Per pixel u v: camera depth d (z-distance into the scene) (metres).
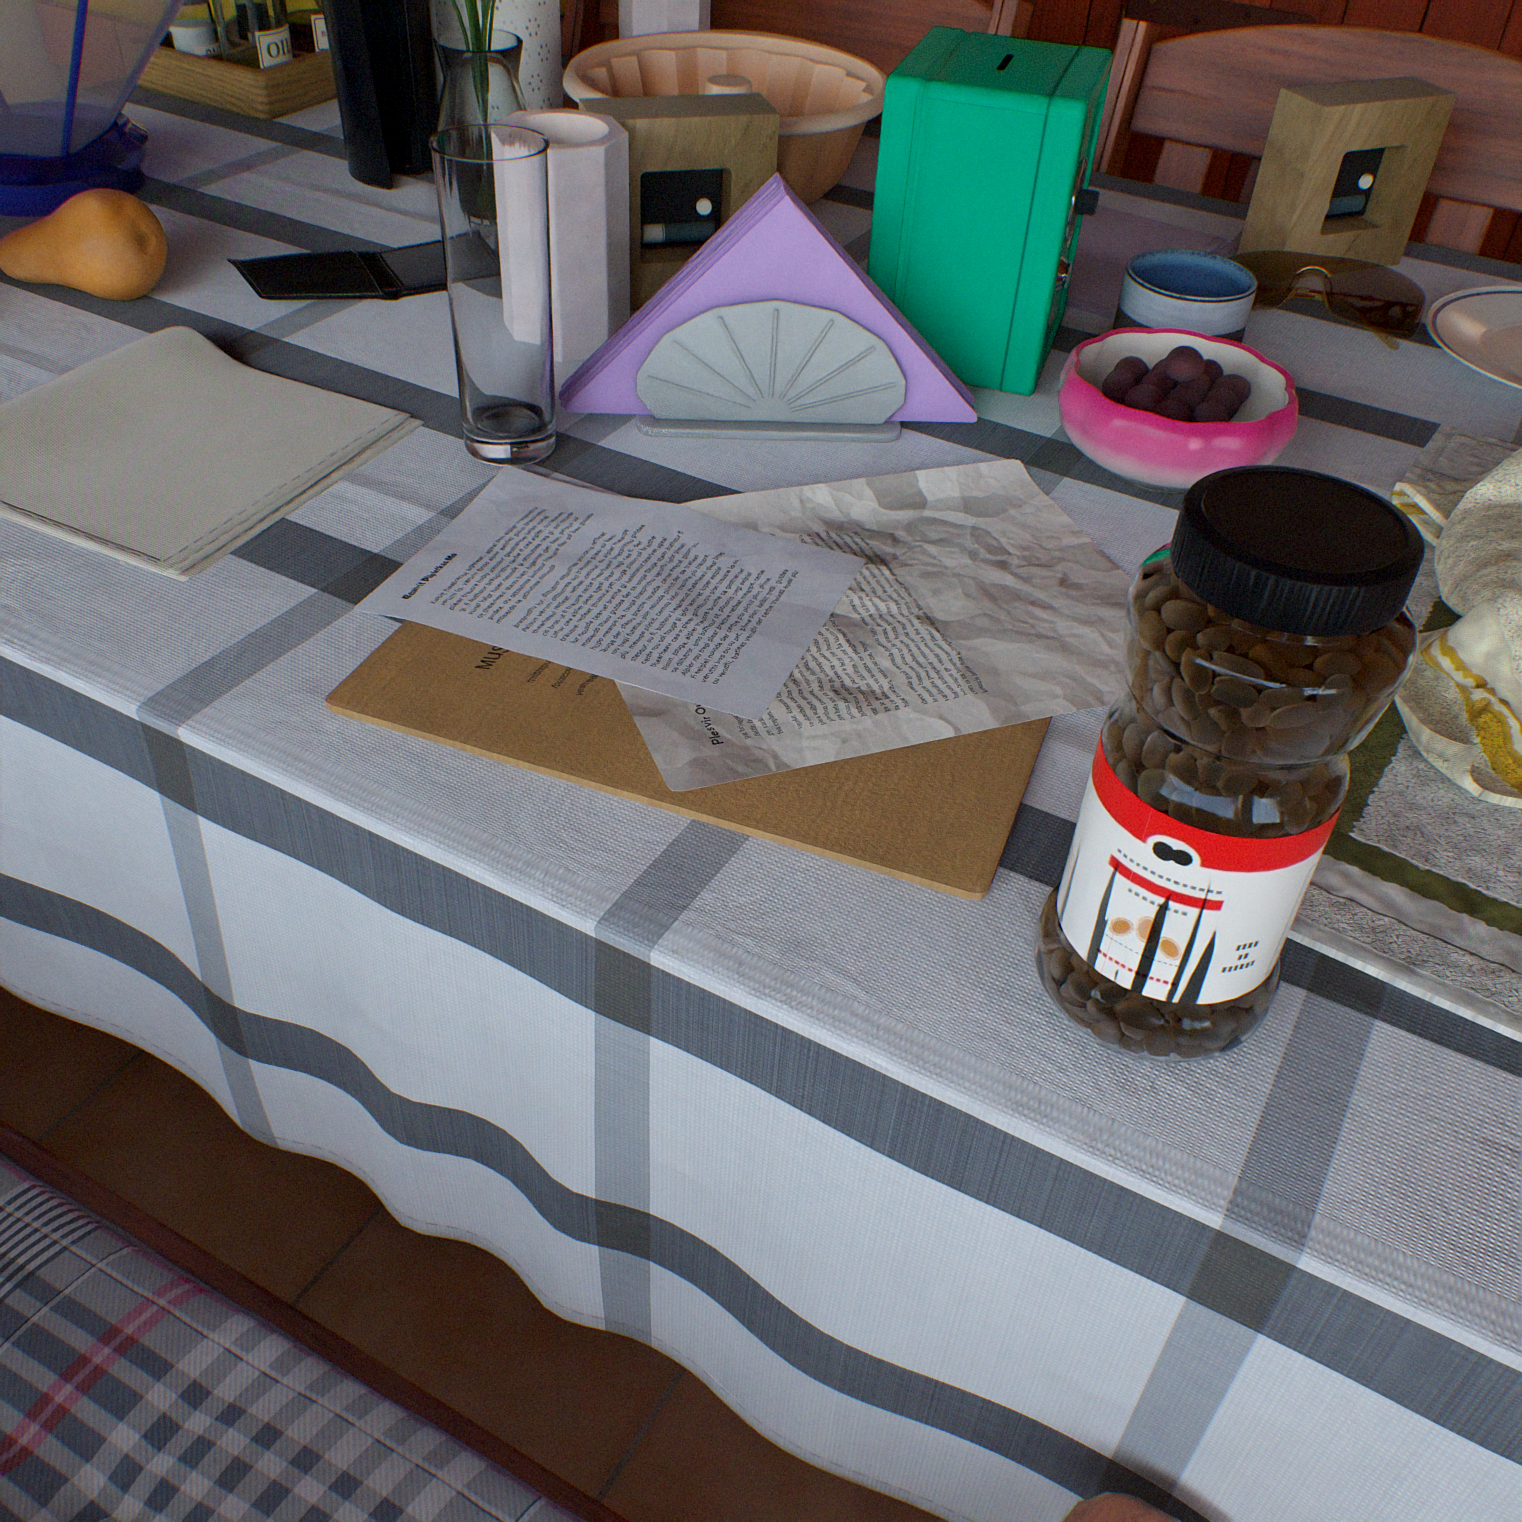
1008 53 0.853
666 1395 1.209
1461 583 0.683
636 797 0.592
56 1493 0.682
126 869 0.721
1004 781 0.609
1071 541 0.767
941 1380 0.590
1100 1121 0.483
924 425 0.862
